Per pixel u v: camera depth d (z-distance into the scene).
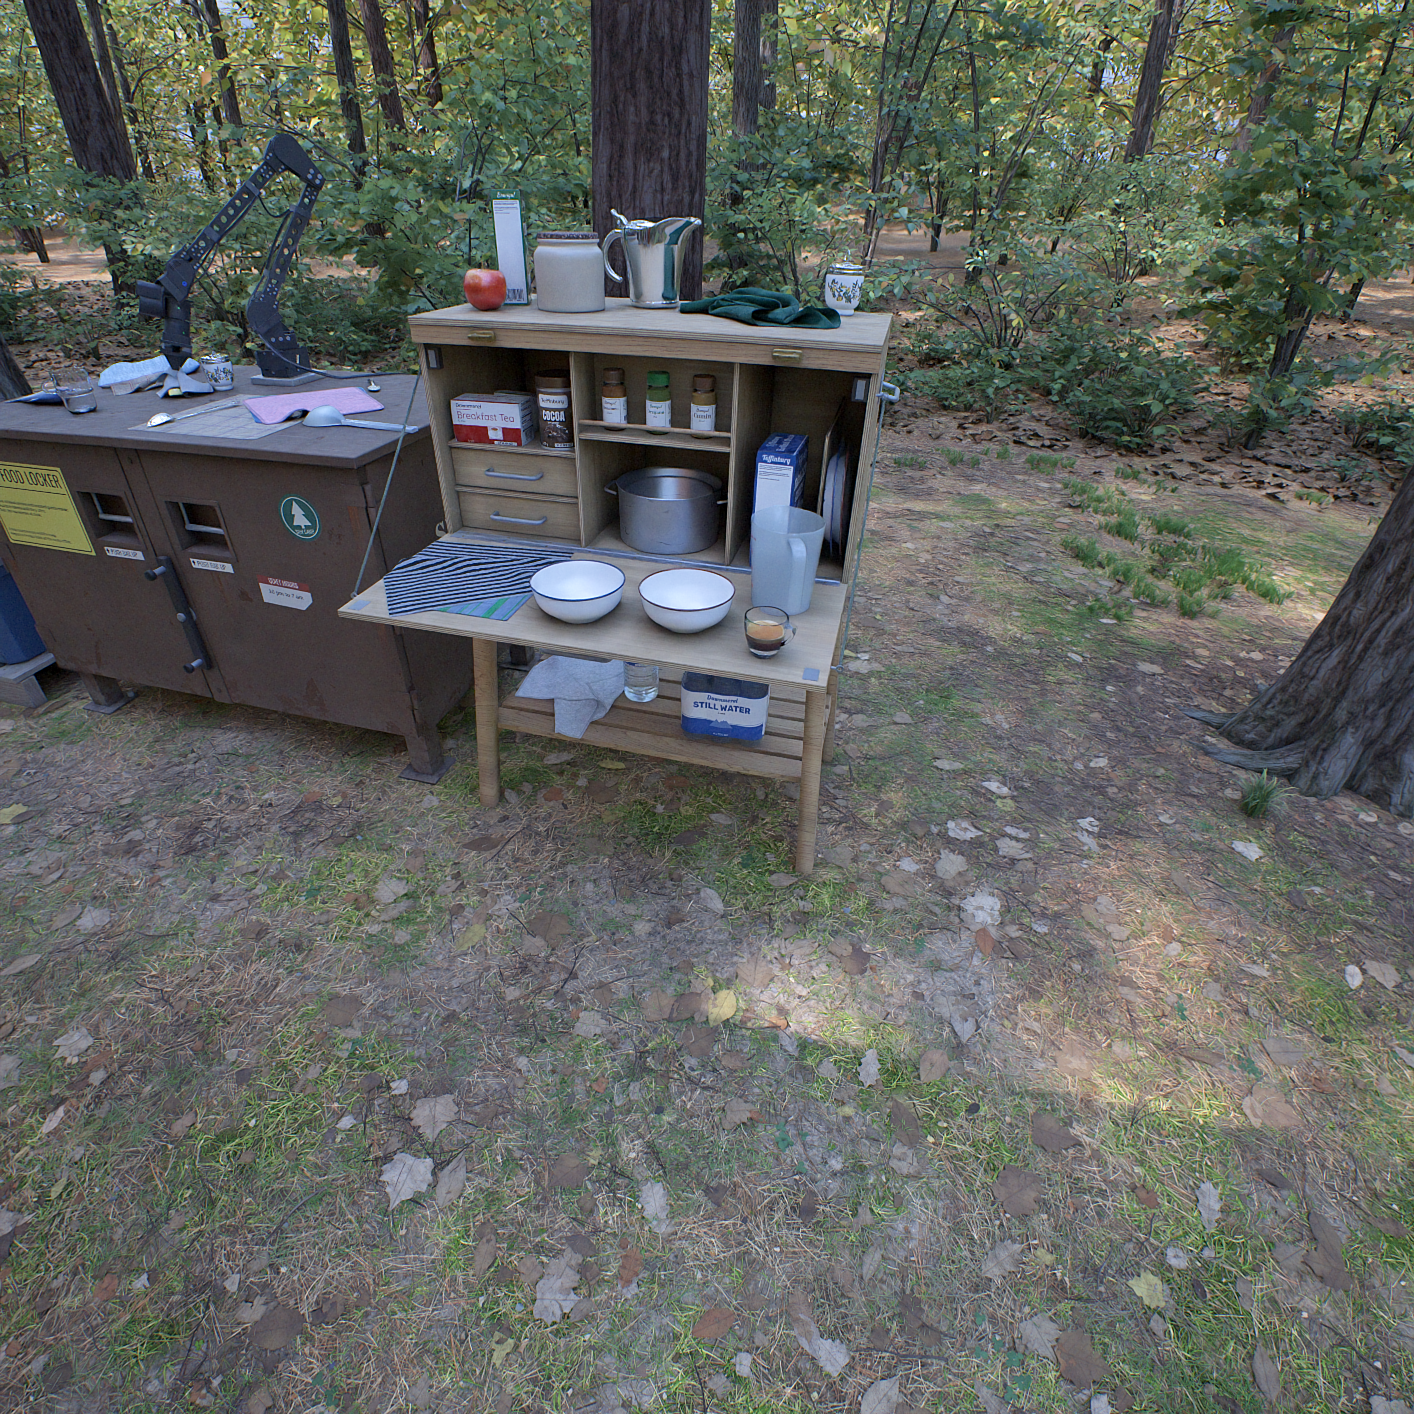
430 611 1.200
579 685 1.870
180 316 1.757
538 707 1.815
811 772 1.571
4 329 7.260
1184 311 4.814
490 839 1.763
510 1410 0.910
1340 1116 1.238
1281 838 1.824
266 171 1.720
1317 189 3.683
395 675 1.724
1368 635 1.823
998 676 2.435
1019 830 1.832
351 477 1.453
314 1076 1.270
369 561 1.558
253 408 1.671
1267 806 1.924
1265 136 3.806
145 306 1.709
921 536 3.438
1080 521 3.683
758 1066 1.317
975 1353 0.971
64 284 11.855
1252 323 4.343
